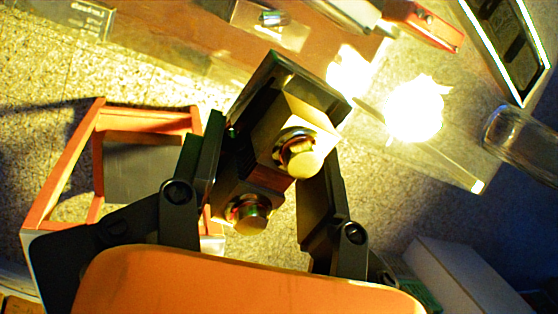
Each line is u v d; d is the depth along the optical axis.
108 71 1.137
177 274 0.072
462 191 2.038
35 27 0.986
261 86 0.132
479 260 2.166
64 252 0.083
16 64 1.013
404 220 1.977
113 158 1.031
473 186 0.540
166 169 1.104
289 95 0.137
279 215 1.663
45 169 1.212
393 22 0.586
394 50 1.441
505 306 1.644
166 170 1.106
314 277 0.086
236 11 0.654
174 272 0.072
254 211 0.138
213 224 0.650
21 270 1.326
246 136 0.146
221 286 0.074
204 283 0.073
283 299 0.077
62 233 0.086
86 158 1.249
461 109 1.719
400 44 1.436
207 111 1.318
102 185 1.164
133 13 1.079
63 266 0.080
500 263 2.747
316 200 0.137
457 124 1.758
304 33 0.715
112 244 0.089
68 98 1.130
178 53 1.187
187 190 0.108
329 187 0.132
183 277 0.072
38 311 1.186
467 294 1.637
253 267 0.081
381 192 1.806
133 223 0.096
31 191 1.229
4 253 1.300
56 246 0.083
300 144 0.125
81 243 0.087
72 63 1.084
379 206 1.851
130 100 1.208
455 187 1.995
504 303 1.677
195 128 1.073
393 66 1.476
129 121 1.095
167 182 0.105
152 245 0.077
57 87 1.100
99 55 1.103
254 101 0.141
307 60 0.861
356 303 0.084
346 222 0.124
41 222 0.527
